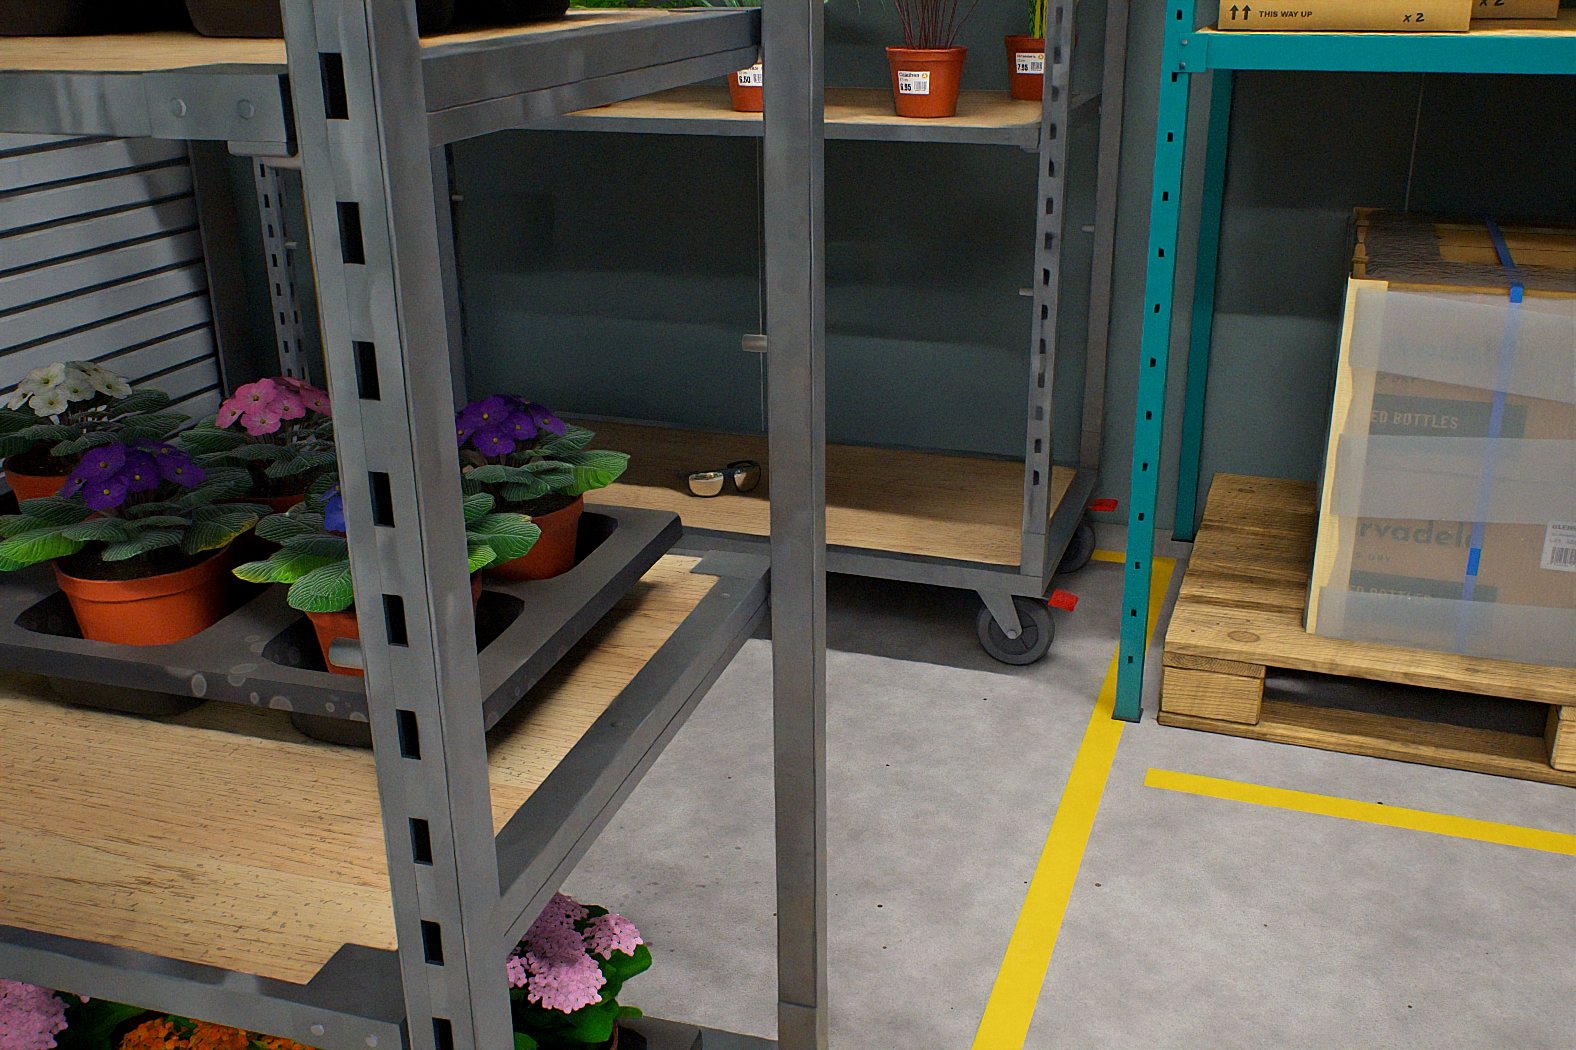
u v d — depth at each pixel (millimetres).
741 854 1945
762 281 3106
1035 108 2336
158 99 537
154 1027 1058
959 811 2035
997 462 2806
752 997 1681
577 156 3149
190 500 931
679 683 976
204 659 883
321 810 832
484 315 3357
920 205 2940
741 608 1089
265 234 2562
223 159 3160
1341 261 2716
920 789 2089
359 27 506
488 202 3257
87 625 935
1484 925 1789
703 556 1169
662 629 1047
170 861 787
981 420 3049
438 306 563
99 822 823
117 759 887
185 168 3110
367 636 595
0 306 2715
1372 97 2608
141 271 3027
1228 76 2625
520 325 3334
